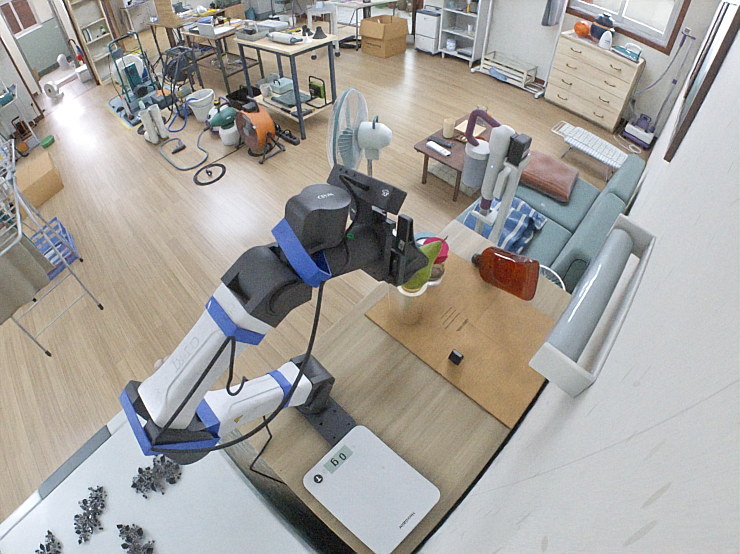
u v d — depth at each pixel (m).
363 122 1.493
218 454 0.650
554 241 1.925
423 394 0.757
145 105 3.464
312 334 0.381
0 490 1.158
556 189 2.077
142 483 0.594
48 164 2.493
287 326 1.826
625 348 0.349
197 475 0.618
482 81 3.575
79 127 3.376
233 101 3.123
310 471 0.645
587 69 2.783
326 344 0.824
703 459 0.109
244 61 2.646
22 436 1.354
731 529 0.070
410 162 2.616
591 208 1.999
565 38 2.720
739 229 0.193
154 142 2.872
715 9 1.814
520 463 0.453
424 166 2.345
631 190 1.667
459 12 3.357
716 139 0.384
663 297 0.314
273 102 2.879
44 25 4.822
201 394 0.400
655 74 2.614
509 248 1.786
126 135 3.083
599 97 2.870
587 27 2.596
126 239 2.195
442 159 2.153
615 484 0.171
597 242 1.421
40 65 5.286
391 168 2.570
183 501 0.584
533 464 0.386
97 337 1.749
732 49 0.507
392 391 0.761
